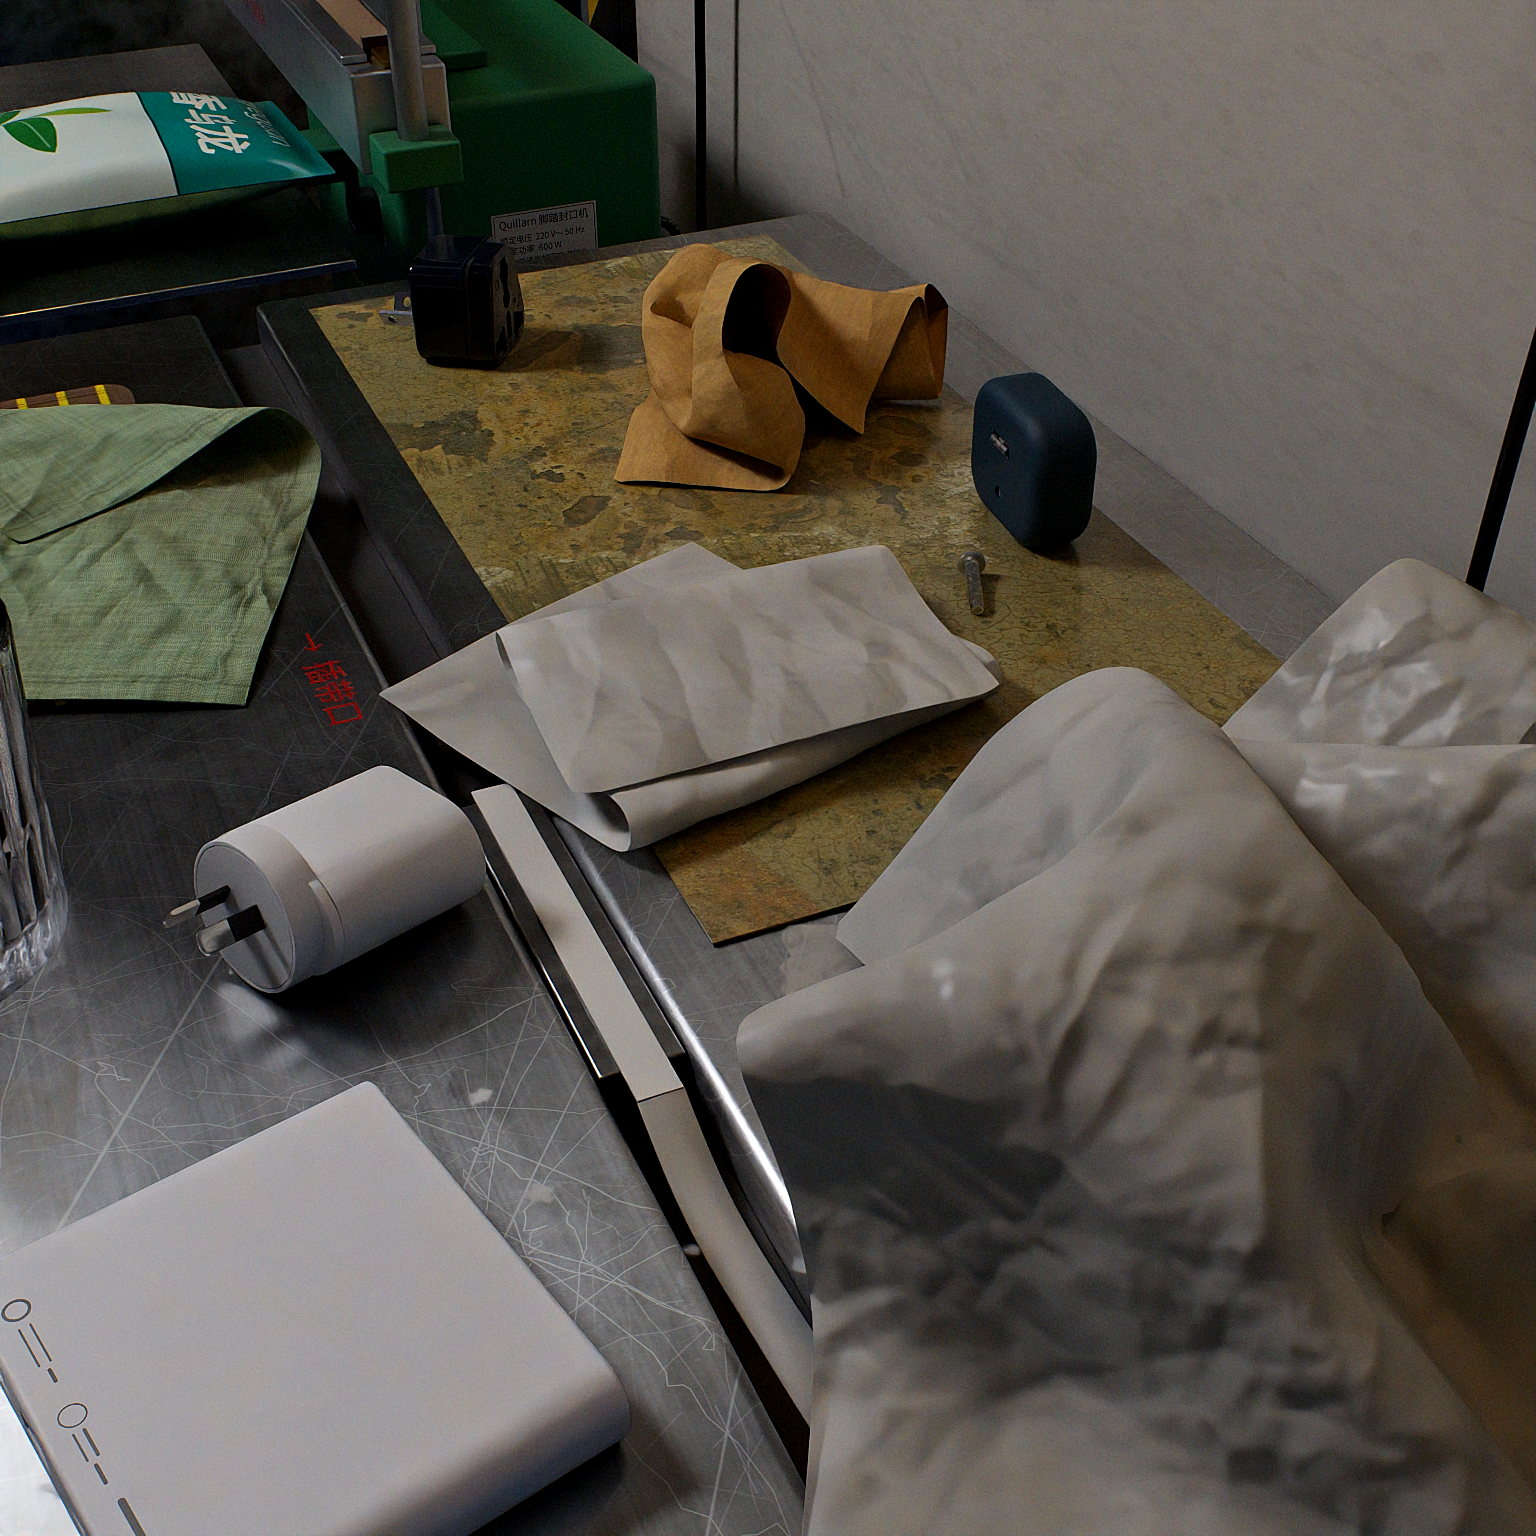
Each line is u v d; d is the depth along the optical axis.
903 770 0.578
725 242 0.916
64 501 0.702
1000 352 0.819
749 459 0.731
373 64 0.892
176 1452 0.371
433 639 0.667
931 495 0.715
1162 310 0.855
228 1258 0.408
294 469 0.734
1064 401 0.665
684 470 0.722
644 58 1.360
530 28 1.135
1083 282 0.909
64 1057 0.485
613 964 0.513
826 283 0.762
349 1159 0.430
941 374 0.781
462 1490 0.368
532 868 0.545
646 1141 0.486
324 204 1.231
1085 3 0.853
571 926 0.525
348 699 0.612
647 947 0.517
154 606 0.649
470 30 1.133
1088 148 0.878
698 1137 0.473
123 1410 0.378
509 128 1.046
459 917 0.528
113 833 0.558
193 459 0.735
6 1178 0.454
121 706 0.610
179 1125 0.467
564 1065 0.482
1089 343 0.917
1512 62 0.638
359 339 0.829
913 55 1.006
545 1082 0.478
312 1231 0.414
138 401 0.785
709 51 1.251
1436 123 0.676
